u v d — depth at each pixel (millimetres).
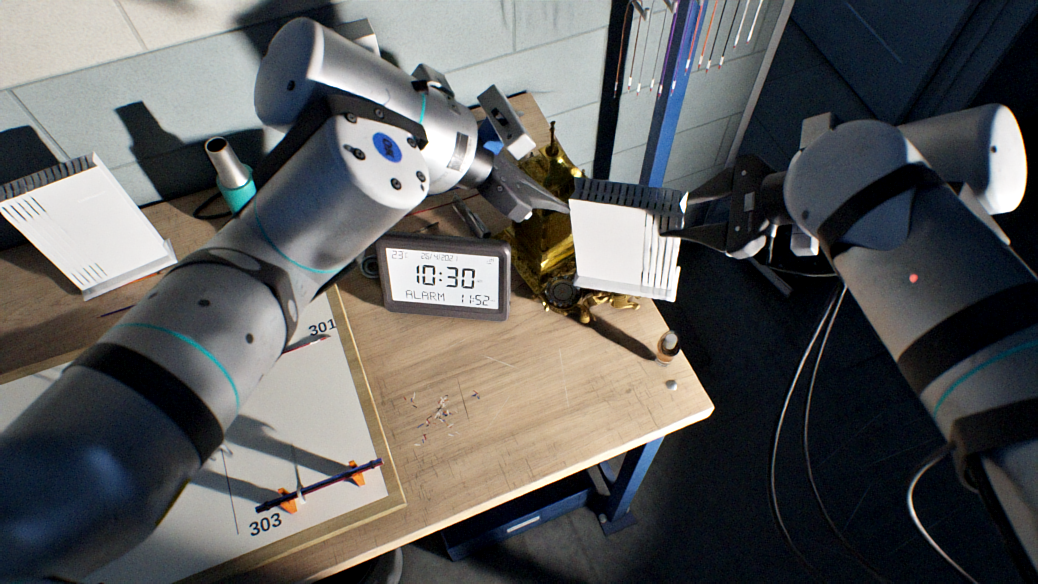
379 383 1097
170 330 458
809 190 552
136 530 407
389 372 1107
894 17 2391
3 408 1059
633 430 1057
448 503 1002
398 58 1239
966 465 432
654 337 1137
